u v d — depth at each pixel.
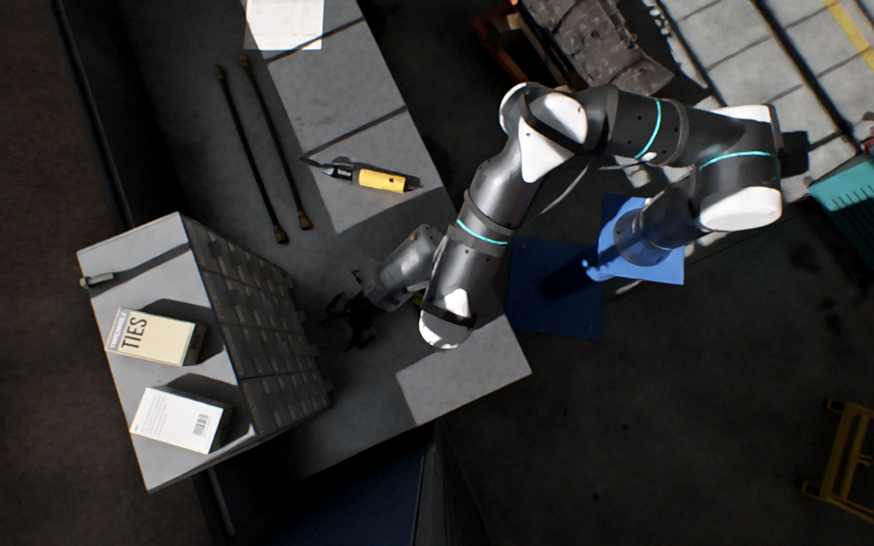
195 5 1.221
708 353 1.927
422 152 1.138
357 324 0.973
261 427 0.618
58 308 0.695
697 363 1.919
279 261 1.082
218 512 0.739
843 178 1.769
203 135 1.146
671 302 1.970
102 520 0.627
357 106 1.163
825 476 1.724
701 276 1.992
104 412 0.677
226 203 1.110
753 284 1.986
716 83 2.178
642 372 1.911
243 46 1.196
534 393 1.893
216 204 1.110
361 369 1.033
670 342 1.936
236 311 0.706
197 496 0.705
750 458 1.844
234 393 0.605
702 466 1.838
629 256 1.126
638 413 1.878
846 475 1.681
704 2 2.267
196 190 1.117
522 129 0.630
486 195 0.689
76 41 0.914
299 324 1.031
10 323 0.653
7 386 0.624
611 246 1.130
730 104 2.157
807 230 2.035
